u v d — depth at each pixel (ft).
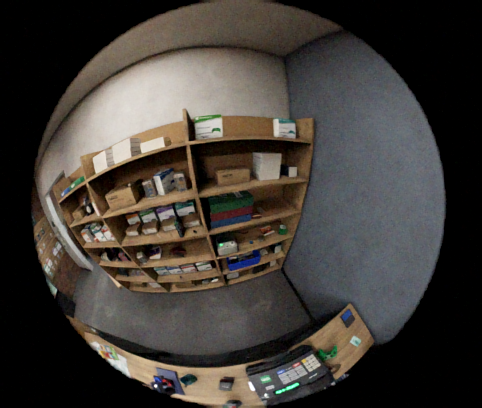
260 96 2.527
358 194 1.654
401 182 0.609
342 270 2.047
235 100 2.471
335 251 2.371
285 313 3.529
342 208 2.135
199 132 2.106
